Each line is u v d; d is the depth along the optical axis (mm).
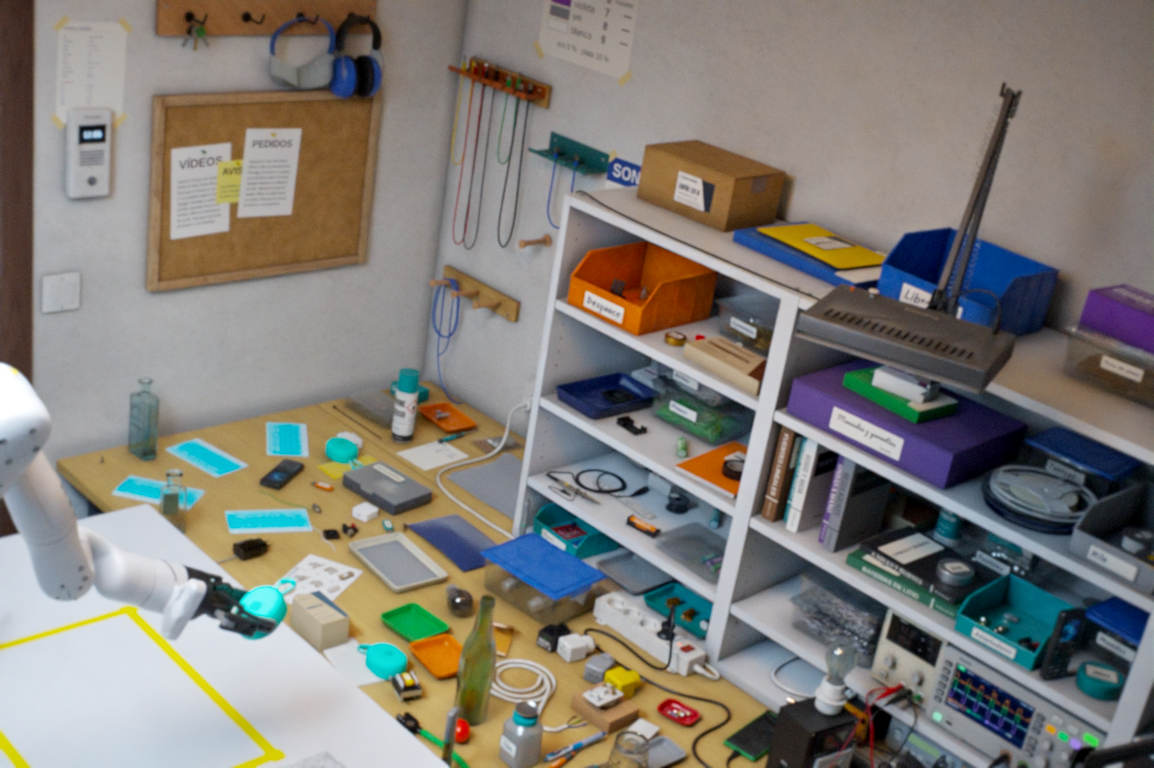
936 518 2895
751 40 3078
